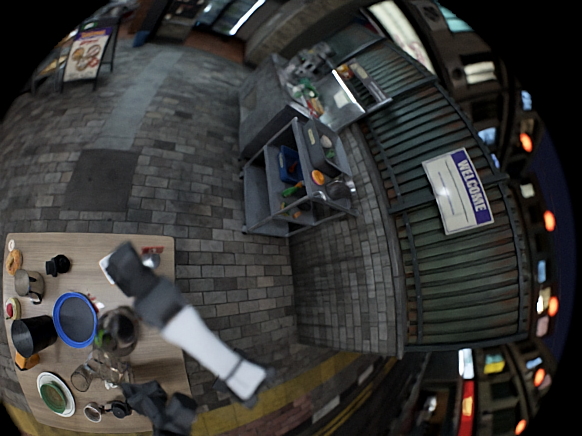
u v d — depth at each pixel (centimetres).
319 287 170.4
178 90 144.0
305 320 182.6
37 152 44.6
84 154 83.3
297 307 192.4
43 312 26.4
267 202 176.7
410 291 113.4
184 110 148.3
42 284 27.0
